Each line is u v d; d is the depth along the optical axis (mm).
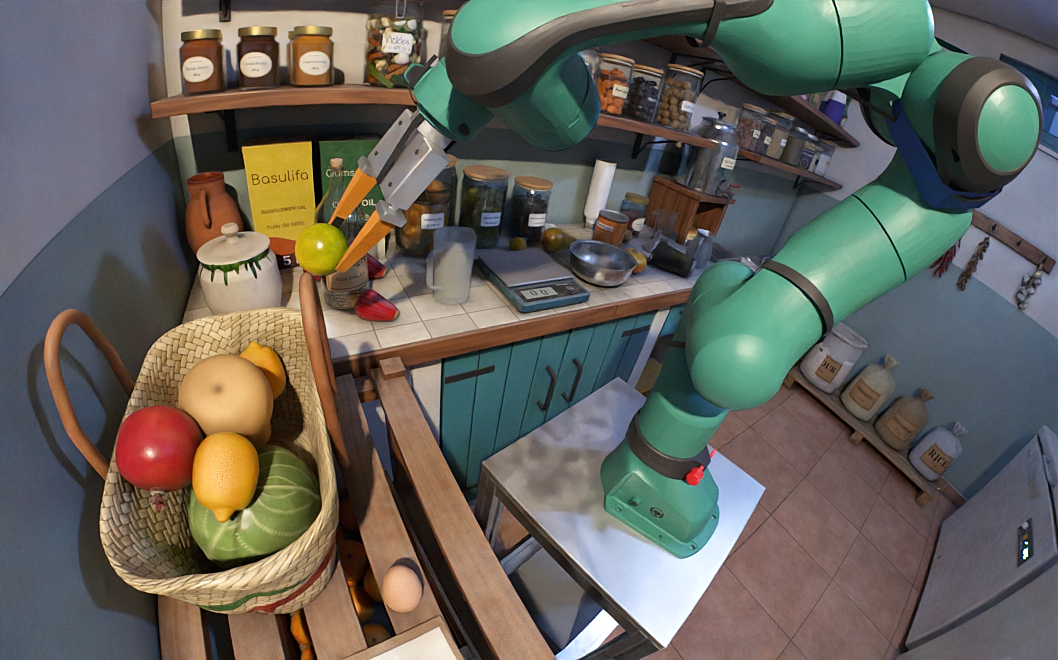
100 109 317
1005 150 151
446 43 253
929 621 883
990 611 588
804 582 1222
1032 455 922
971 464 1494
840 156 1962
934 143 202
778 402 2169
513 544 1272
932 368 1704
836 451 1873
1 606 93
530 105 286
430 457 540
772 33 208
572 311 896
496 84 252
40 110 193
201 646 270
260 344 446
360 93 606
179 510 305
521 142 1125
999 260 1270
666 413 484
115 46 323
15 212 178
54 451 207
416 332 737
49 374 179
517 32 228
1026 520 723
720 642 1036
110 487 222
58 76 210
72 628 150
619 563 505
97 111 310
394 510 463
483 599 392
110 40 305
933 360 1695
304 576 271
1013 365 1261
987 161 166
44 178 218
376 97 625
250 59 505
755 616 1112
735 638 1047
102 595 206
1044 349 1091
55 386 183
